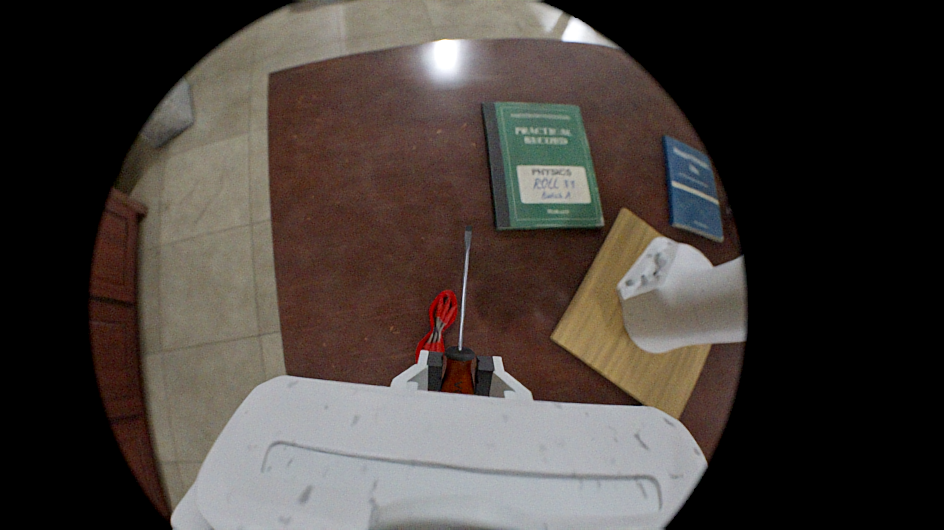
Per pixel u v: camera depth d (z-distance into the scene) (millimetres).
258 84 1579
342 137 550
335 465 100
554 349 497
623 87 566
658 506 79
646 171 538
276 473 95
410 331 503
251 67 1600
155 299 1422
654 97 564
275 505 82
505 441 107
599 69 572
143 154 1541
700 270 371
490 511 71
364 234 525
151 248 1458
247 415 115
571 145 531
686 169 525
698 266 393
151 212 1485
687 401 482
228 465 93
